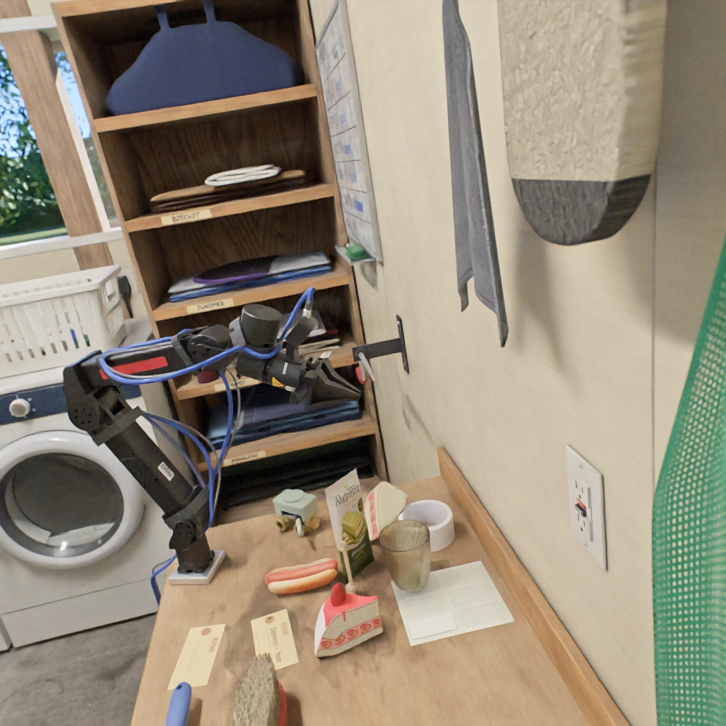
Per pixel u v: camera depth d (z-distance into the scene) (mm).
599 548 636
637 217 459
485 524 1030
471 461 1104
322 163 2337
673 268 429
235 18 2326
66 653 2196
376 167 1427
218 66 2020
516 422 816
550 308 637
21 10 2339
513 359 776
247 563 1156
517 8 431
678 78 390
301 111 2561
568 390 636
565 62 382
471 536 1115
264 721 748
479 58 695
